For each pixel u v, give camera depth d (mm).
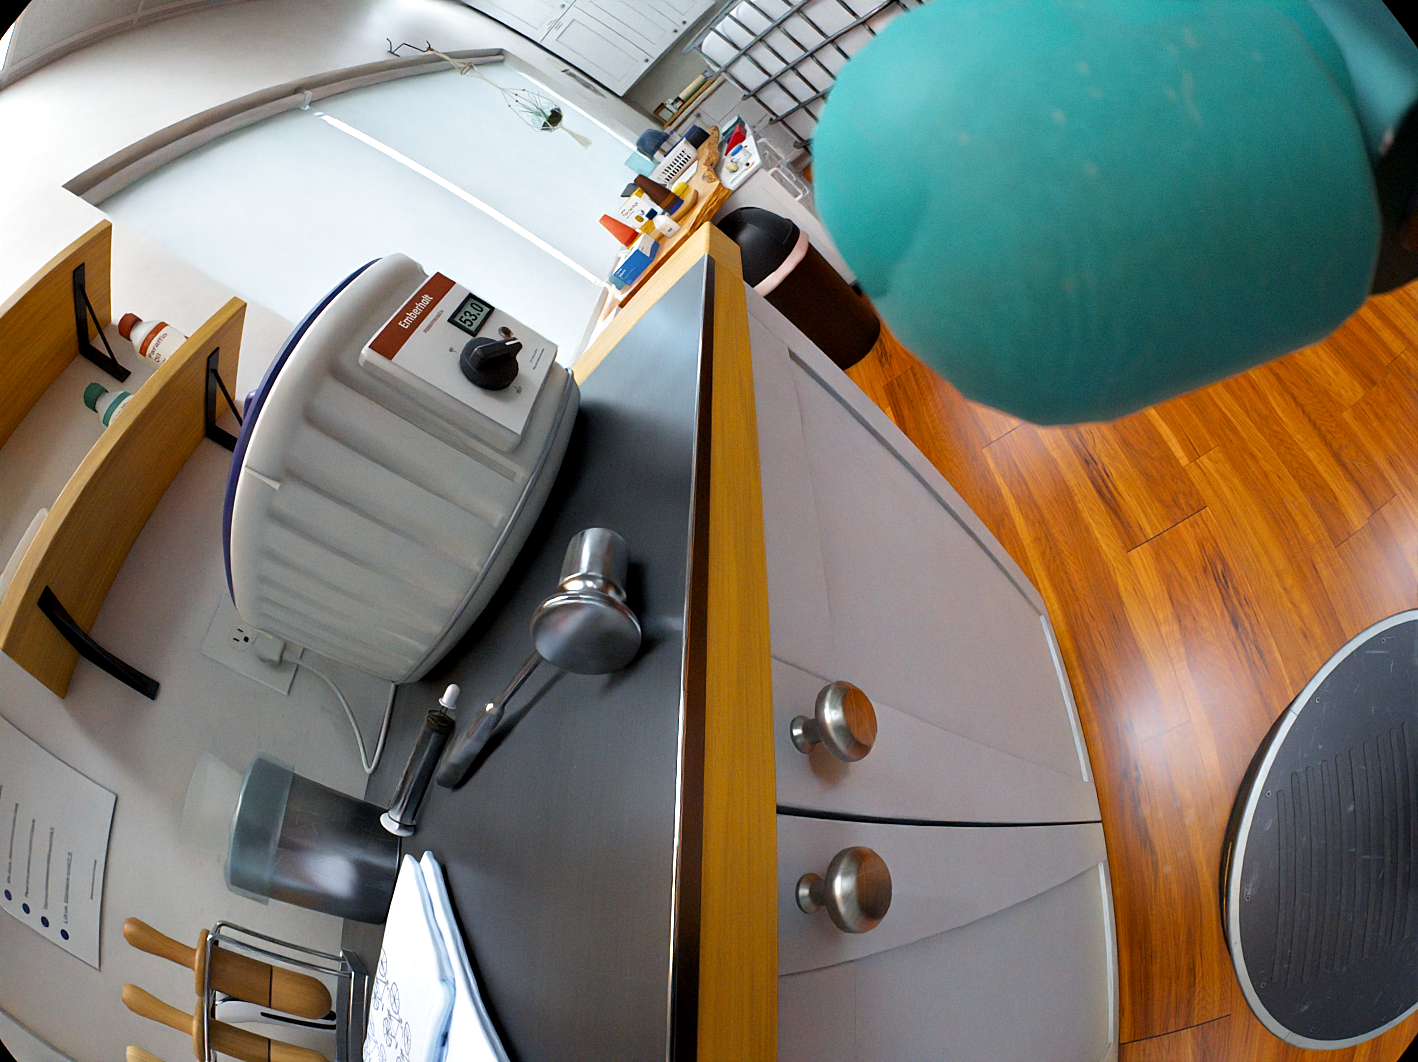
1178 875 468
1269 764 321
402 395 239
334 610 292
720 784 132
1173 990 358
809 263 1458
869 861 139
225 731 396
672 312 312
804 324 1585
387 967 183
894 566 346
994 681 405
